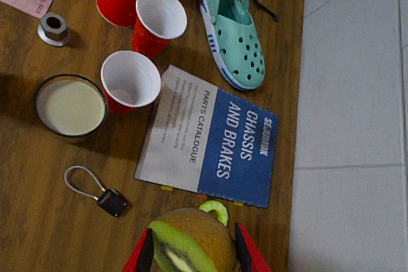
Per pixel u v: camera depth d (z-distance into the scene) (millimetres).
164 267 146
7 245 312
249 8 596
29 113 343
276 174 515
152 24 414
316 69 527
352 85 443
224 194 438
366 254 357
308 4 600
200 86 443
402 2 401
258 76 509
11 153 327
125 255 381
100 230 368
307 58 558
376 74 409
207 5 485
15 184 325
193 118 427
